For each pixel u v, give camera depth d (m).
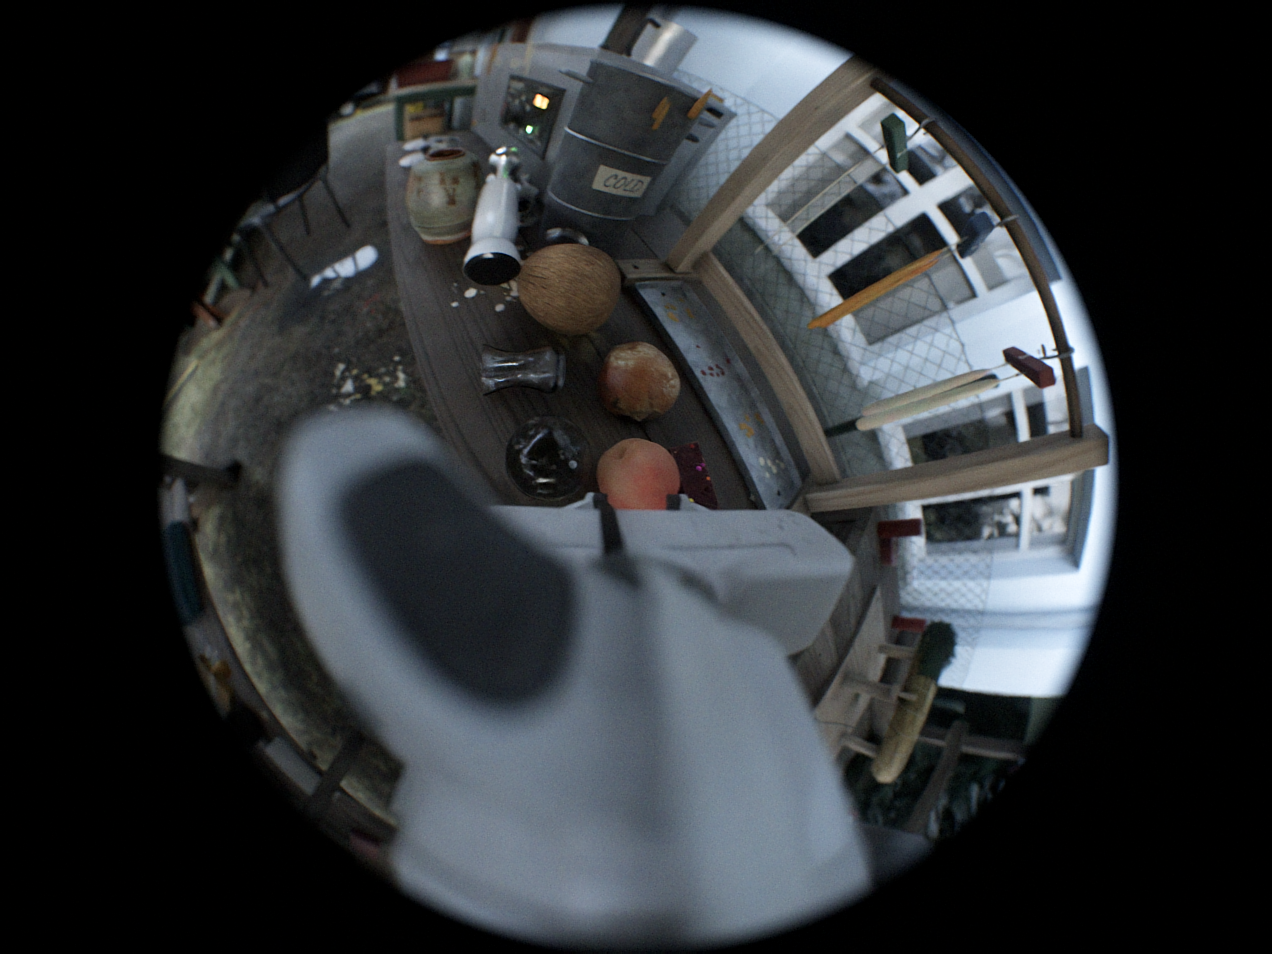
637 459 0.230
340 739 0.322
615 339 0.329
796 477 0.425
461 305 0.246
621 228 0.286
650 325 0.358
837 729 0.277
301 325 0.491
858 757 0.330
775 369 0.369
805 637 0.088
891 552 0.382
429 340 0.227
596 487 0.287
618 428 0.309
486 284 0.205
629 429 0.315
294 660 0.337
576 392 0.295
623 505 0.240
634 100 0.089
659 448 0.242
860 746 0.235
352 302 0.633
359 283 0.643
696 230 0.295
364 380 0.677
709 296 0.437
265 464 0.411
